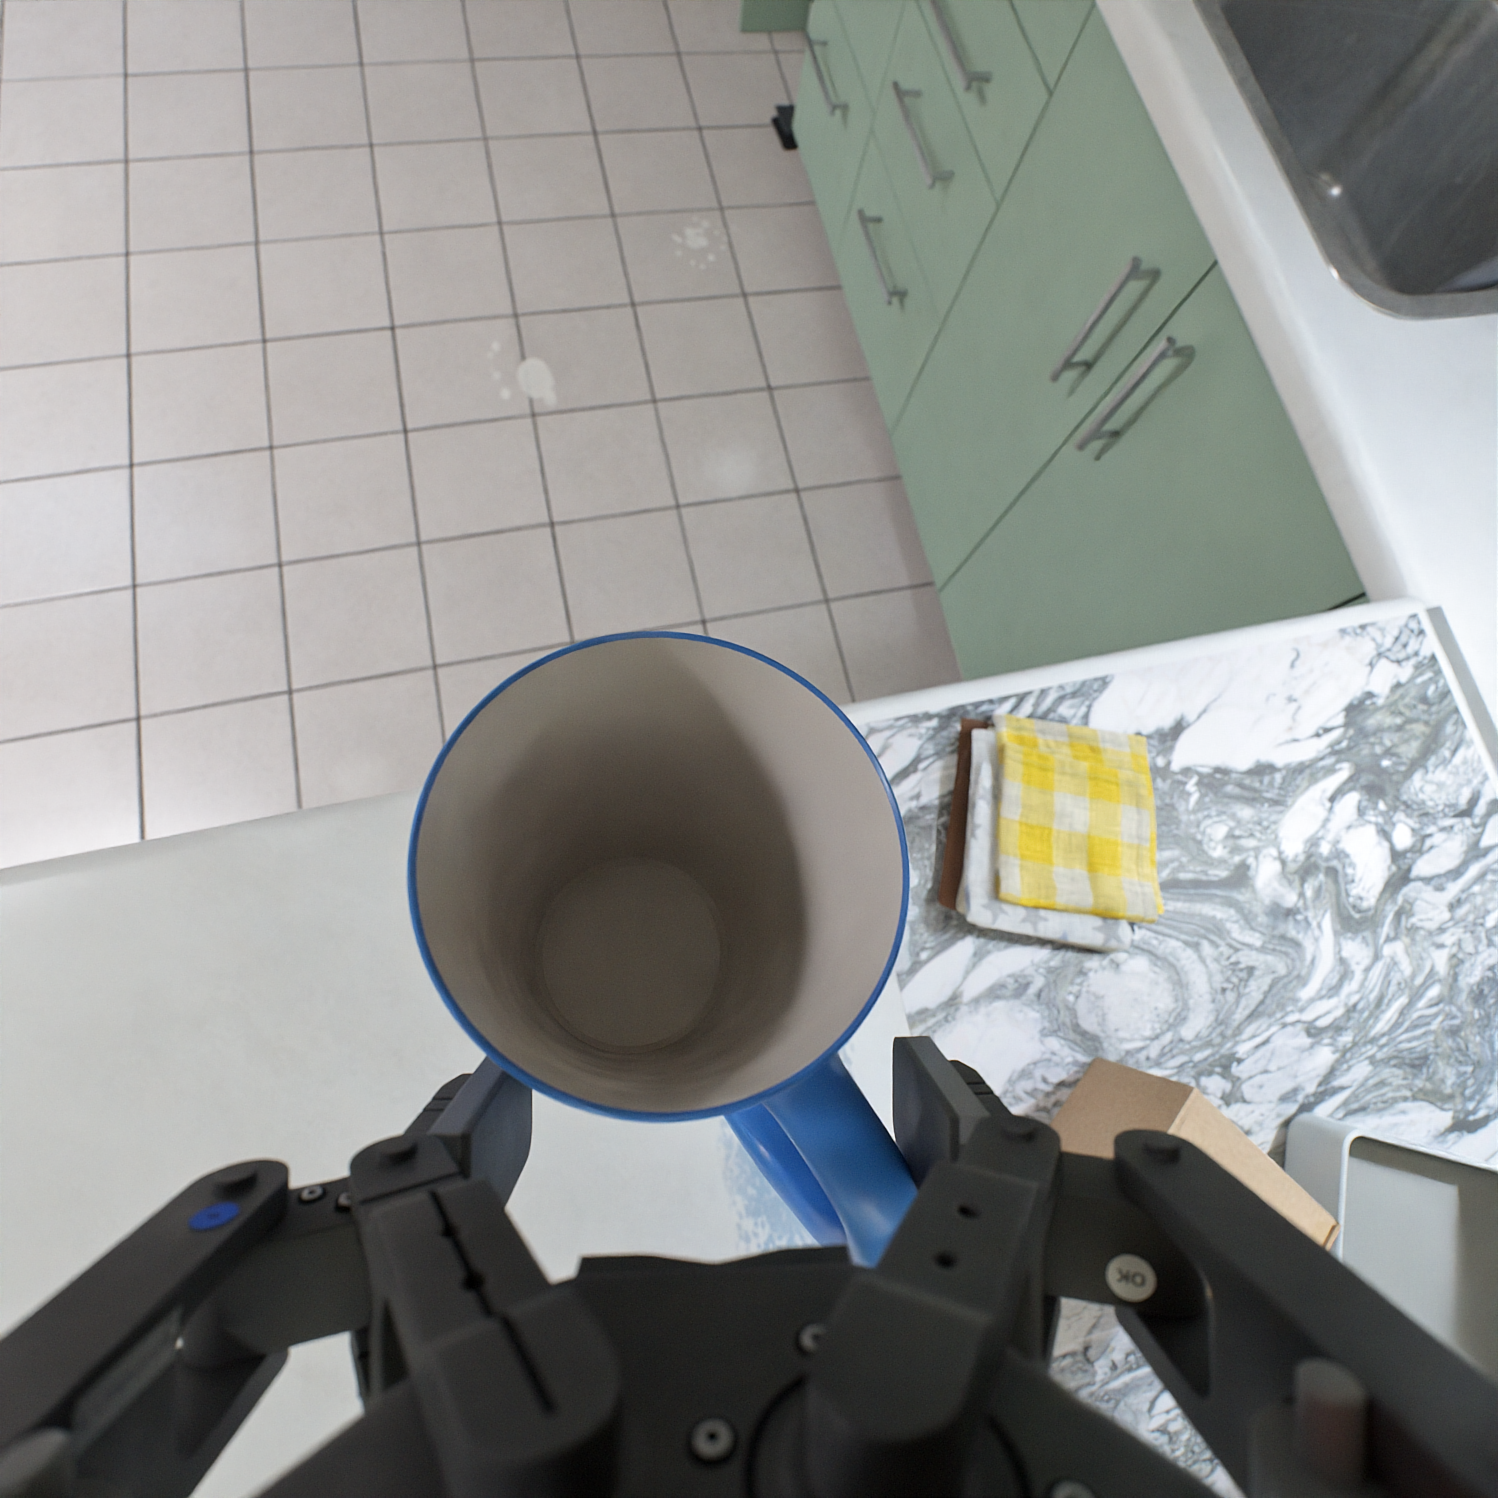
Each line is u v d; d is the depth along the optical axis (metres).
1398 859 0.454
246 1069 0.346
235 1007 0.352
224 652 1.267
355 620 1.311
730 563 1.434
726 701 0.166
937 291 1.132
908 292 1.223
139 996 0.348
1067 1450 0.057
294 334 1.437
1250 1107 0.403
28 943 0.347
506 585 1.364
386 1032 0.358
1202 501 0.720
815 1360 0.057
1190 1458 0.356
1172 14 0.638
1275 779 0.457
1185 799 0.445
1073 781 0.421
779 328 1.590
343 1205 0.095
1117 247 0.761
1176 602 0.780
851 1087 0.135
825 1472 0.052
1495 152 0.738
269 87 1.580
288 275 1.468
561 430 1.459
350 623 1.309
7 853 1.144
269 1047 0.350
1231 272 0.606
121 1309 0.071
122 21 1.575
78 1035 0.340
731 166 1.690
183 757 1.216
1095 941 0.397
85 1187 0.326
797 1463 0.056
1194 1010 0.413
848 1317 0.061
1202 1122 0.319
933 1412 0.052
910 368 1.271
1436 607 0.509
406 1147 0.099
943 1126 0.116
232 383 1.394
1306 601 0.631
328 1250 0.092
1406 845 0.458
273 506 1.344
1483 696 0.496
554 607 1.366
